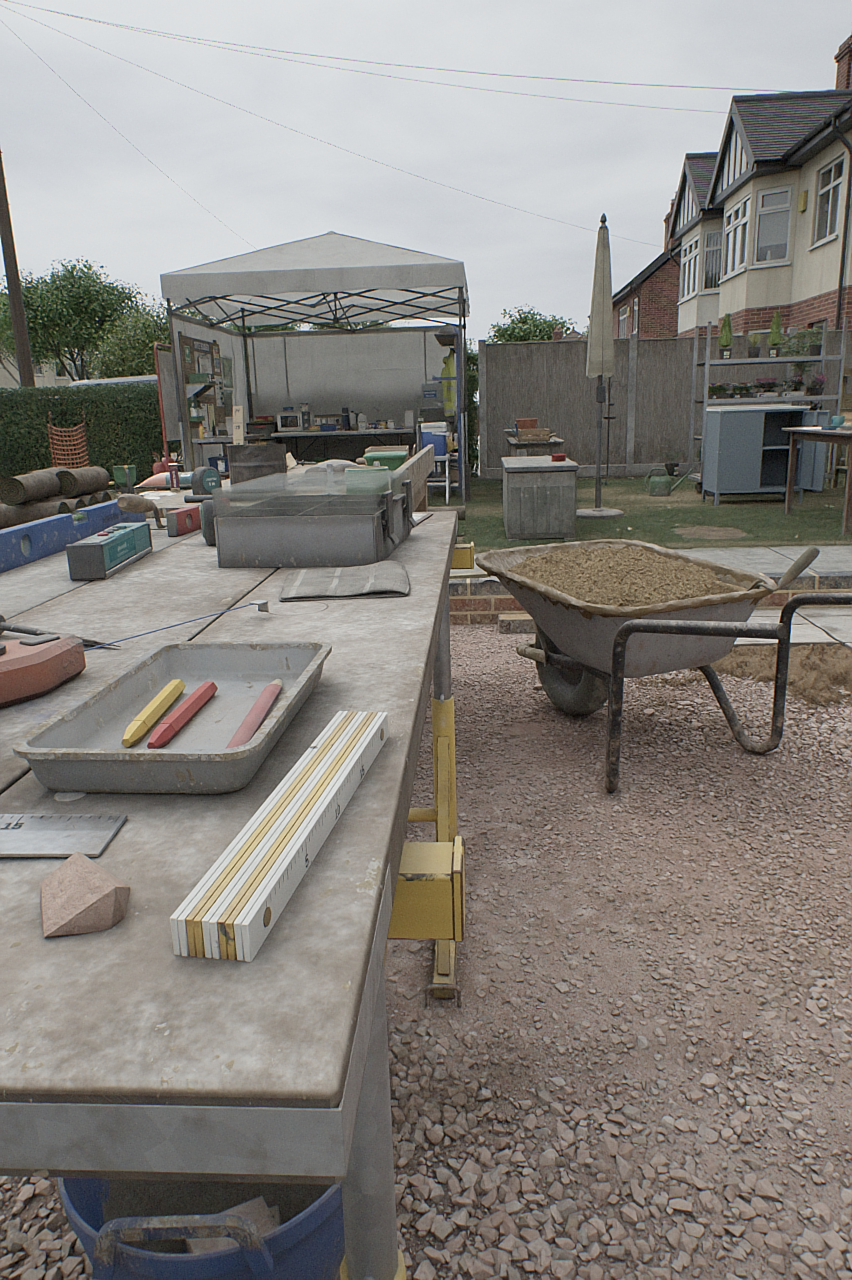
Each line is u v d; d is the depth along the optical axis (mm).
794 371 11615
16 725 597
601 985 1540
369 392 11867
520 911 1762
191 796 476
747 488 8231
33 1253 1076
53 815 451
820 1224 1089
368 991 332
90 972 328
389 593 973
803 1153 1190
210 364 9944
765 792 2273
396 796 471
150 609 944
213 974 324
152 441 12395
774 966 1575
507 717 2880
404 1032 1437
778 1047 1381
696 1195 1133
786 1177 1156
